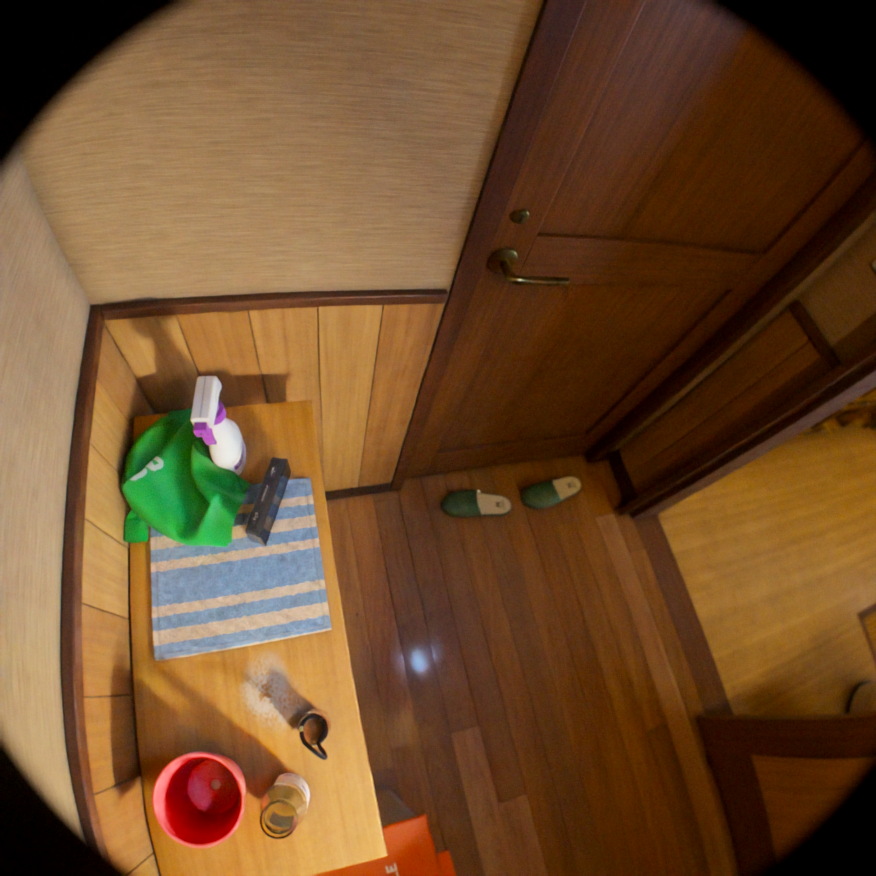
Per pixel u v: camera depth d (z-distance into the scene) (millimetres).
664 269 913
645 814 1310
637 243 828
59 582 459
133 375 774
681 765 1400
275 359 835
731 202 787
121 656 569
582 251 818
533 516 1694
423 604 1468
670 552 1753
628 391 1435
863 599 1868
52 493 473
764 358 1168
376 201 601
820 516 2023
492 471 1741
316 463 785
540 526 1682
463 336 968
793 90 576
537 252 797
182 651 611
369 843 559
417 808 1206
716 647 1616
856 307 922
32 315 456
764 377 1176
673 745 1425
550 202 702
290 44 404
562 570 1624
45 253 487
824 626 1758
